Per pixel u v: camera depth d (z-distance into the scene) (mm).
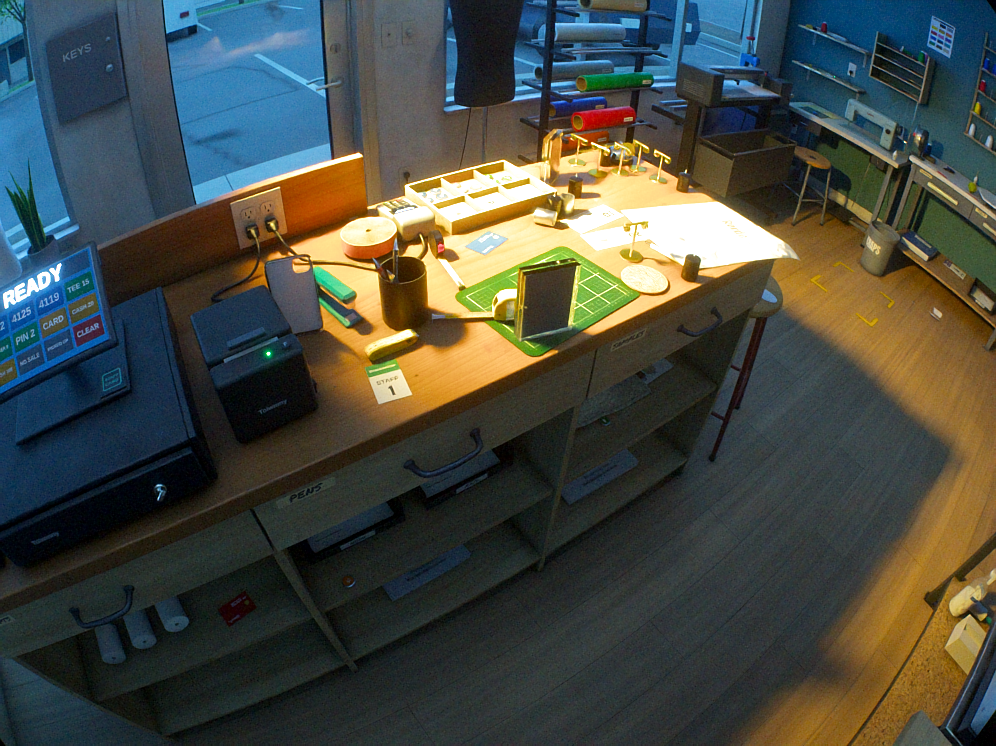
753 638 1477
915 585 1521
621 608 1591
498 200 1306
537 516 1526
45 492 562
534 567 1696
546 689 1399
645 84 2645
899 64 2678
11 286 605
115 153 1735
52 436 633
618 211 1326
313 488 810
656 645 1491
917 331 2691
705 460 2018
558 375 1011
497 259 1145
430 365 914
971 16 1983
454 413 881
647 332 1111
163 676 928
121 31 1431
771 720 1255
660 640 1503
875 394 2286
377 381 883
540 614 1581
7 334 591
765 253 1227
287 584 1147
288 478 750
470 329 982
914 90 2804
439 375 898
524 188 1359
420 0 2097
